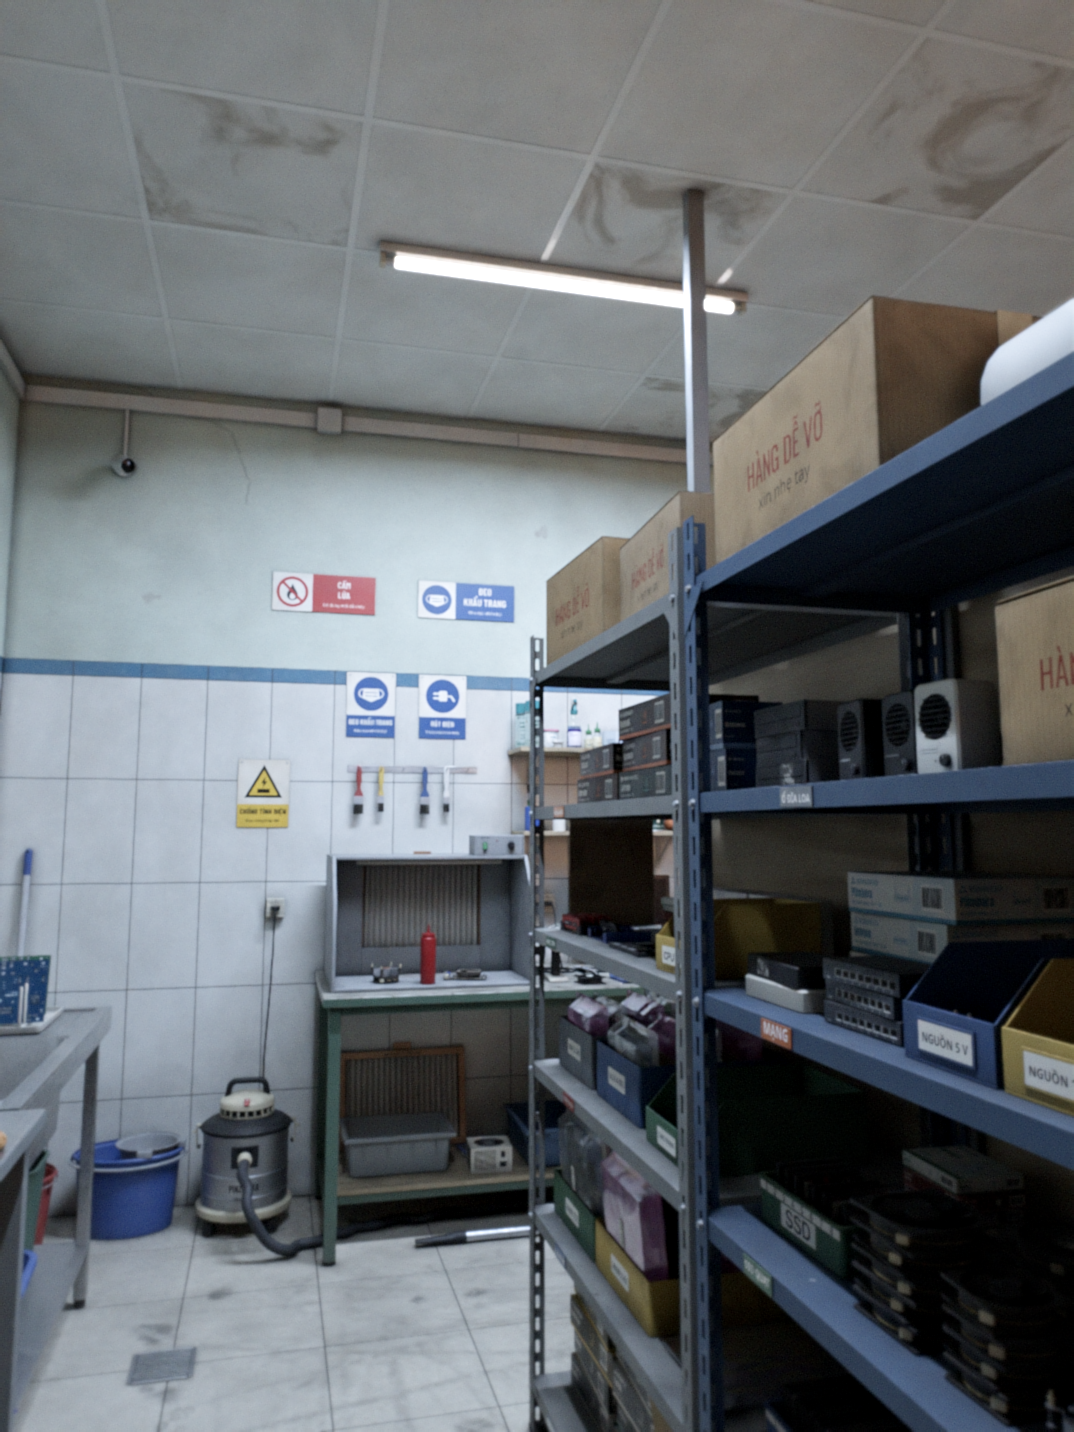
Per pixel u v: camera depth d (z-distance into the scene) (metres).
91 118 2.581
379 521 4.310
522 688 4.379
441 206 2.944
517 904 3.885
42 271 3.287
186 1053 3.881
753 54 2.367
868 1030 1.202
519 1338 2.820
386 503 4.327
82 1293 2.995
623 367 3.967
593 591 2.246
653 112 2.558
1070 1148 0.823
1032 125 2.605
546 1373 2.638
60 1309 2.619
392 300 3.466
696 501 1.793
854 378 1.207
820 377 1.286
